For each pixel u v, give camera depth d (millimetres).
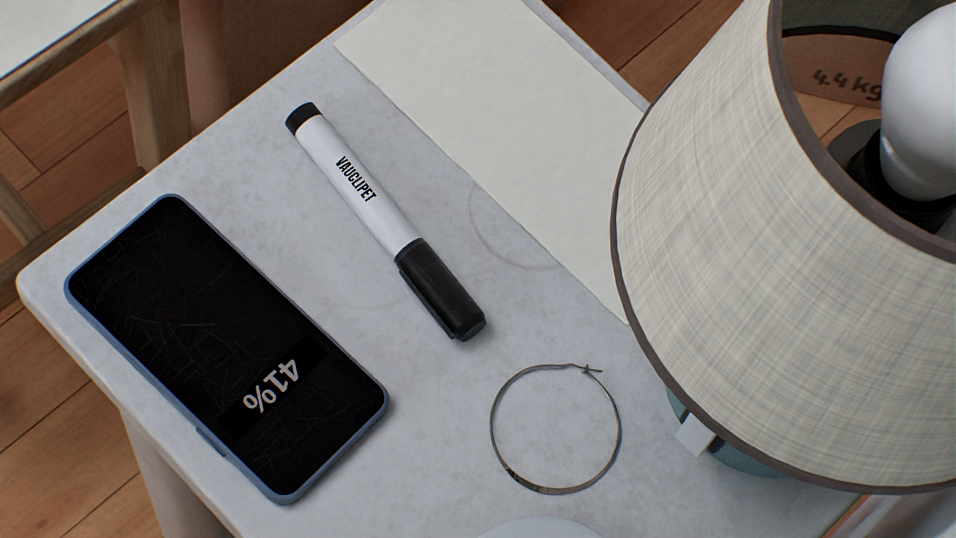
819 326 580
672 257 628
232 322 797
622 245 669
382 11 876
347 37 868
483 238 836
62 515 1347
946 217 629
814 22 719
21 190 1451
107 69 1502
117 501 1356
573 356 817
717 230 596
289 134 847
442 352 811
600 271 832
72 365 1395
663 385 816
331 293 817
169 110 1201
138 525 1350
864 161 627
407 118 857
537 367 811
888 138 590
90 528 1346
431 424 797
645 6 1584
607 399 810
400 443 792
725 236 593
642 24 1576
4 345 1396
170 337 791
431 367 808
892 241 534
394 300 819
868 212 530
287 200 833
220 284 803
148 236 809
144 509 1356
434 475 787
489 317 820
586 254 835
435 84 863
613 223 678
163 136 1225
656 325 651
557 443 799
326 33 1290
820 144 533
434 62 868
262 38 1233
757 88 560
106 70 1502
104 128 1480
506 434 799
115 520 1350
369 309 816
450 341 814
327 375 792
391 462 788
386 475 785
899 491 649
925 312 553
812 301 574
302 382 789
